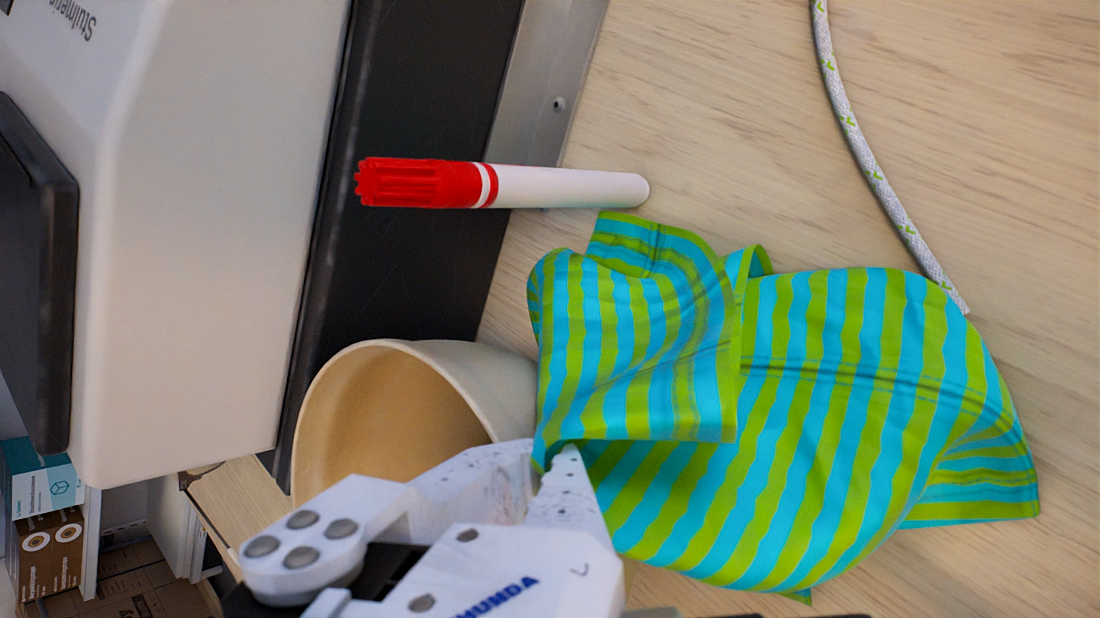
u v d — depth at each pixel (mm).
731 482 226
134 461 308
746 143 281
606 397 196
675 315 256
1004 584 232
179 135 259
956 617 243
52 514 2685
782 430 233
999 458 223
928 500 245
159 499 3020
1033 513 223
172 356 297
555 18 330
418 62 297
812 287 250
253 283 307
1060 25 210
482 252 373
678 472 224
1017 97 219
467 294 380
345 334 337
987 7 222
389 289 342
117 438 297
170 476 2905
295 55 274
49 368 285
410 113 305
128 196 257
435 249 350
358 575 135
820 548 209
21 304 294
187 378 306
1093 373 211
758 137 278
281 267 312
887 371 222
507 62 326
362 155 299
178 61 248
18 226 286
